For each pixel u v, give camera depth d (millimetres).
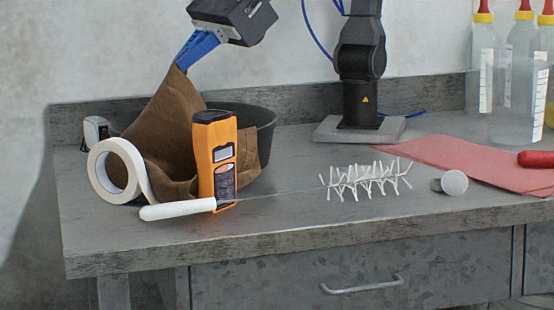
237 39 1298
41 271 1755
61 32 1653
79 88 1686
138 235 1192
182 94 1304
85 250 1144
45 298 1770
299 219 1235
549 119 1673
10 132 1674
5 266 1734
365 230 1227
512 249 1332
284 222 1225
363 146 1605
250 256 1193
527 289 1353
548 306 1605
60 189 1405
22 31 1635
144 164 1301
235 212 1272
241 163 1363
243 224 1222
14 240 1726
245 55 1752
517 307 1647
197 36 1329
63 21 1649
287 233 1199
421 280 1302
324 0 1765
